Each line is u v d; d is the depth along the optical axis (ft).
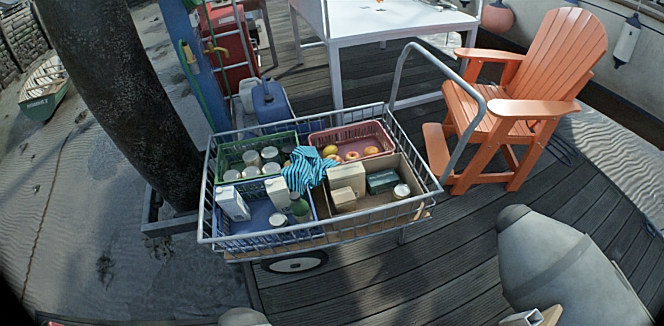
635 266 2.362
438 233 4.004
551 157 5.037
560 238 1.844
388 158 3.445
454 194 4.588
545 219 2.176
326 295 3.261
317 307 3.098
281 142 4.109
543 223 2.117
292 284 3.411
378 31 4.408
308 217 2.797
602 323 0.961
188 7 3.239
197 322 2.710
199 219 2.479
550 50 3.557
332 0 6.497
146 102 3.418
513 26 7.382
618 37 4.182
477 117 2.196
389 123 4.159
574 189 4.228
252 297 3.195
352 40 4.404
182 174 4.373
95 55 2.467
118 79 2.874
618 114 5.937
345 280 3.460
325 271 3.596
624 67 4.470
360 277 3.490
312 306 3.111
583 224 3.533
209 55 5.463
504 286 2.044
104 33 2.460
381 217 3.013
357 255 3.806
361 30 4.461
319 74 8.503
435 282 3.298
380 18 5.005
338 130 4.053
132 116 3.242
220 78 5.955
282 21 13.652
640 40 3.621
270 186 2.905
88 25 2.216
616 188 3.949
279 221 2.791
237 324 1.614
